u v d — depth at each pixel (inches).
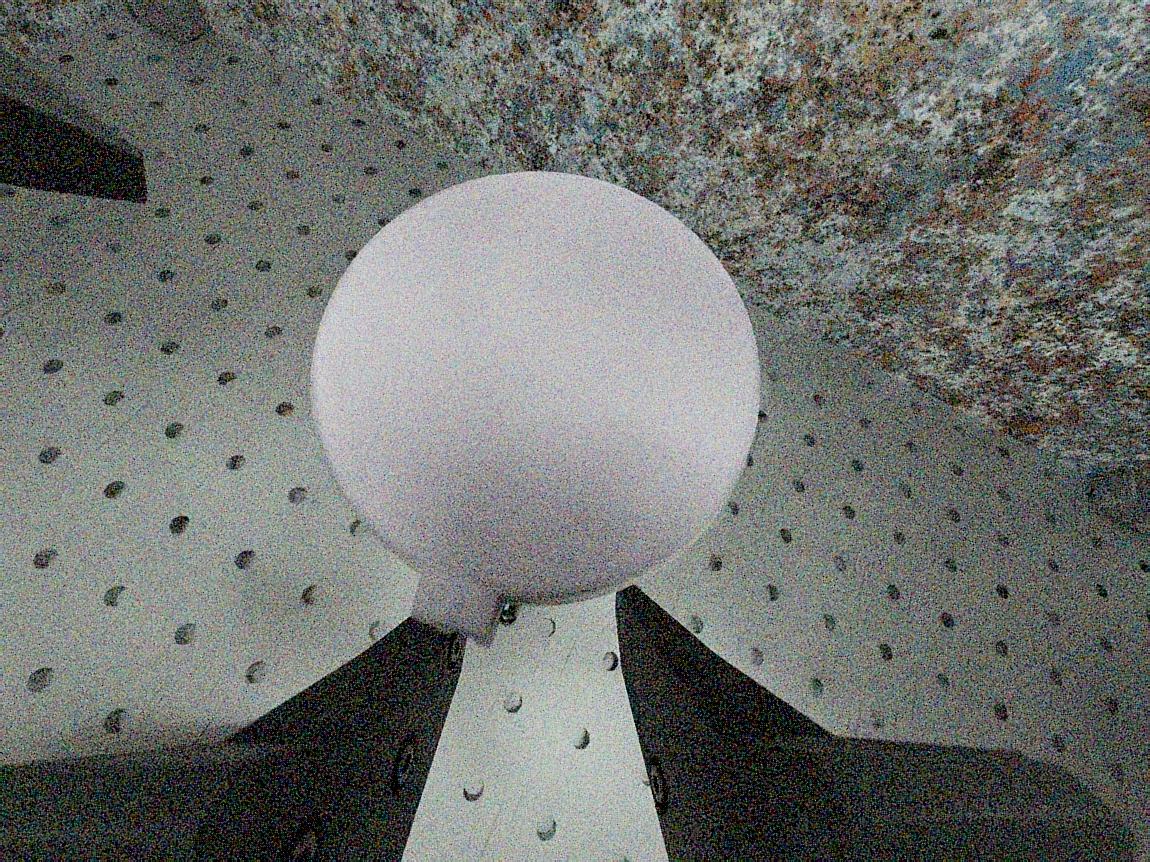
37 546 11.66
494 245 2.90
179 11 18.88
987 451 18.95
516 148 18.54
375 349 2.71
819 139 13.84
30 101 2.62
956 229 14.20
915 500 17.30
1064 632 16.24
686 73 13.93
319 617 12.20
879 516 16.72
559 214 2.97
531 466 2.61
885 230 15.10
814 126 13.63
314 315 15.68
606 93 15.38
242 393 14.17
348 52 18.29
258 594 12.15
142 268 15.19
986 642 15.52
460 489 2.56
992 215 13.52
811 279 17.63
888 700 14.13
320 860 2.18
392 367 2.70
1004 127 11.88
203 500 12.79
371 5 16.38
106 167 2.96
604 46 14.29
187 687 11.11
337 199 18.12
